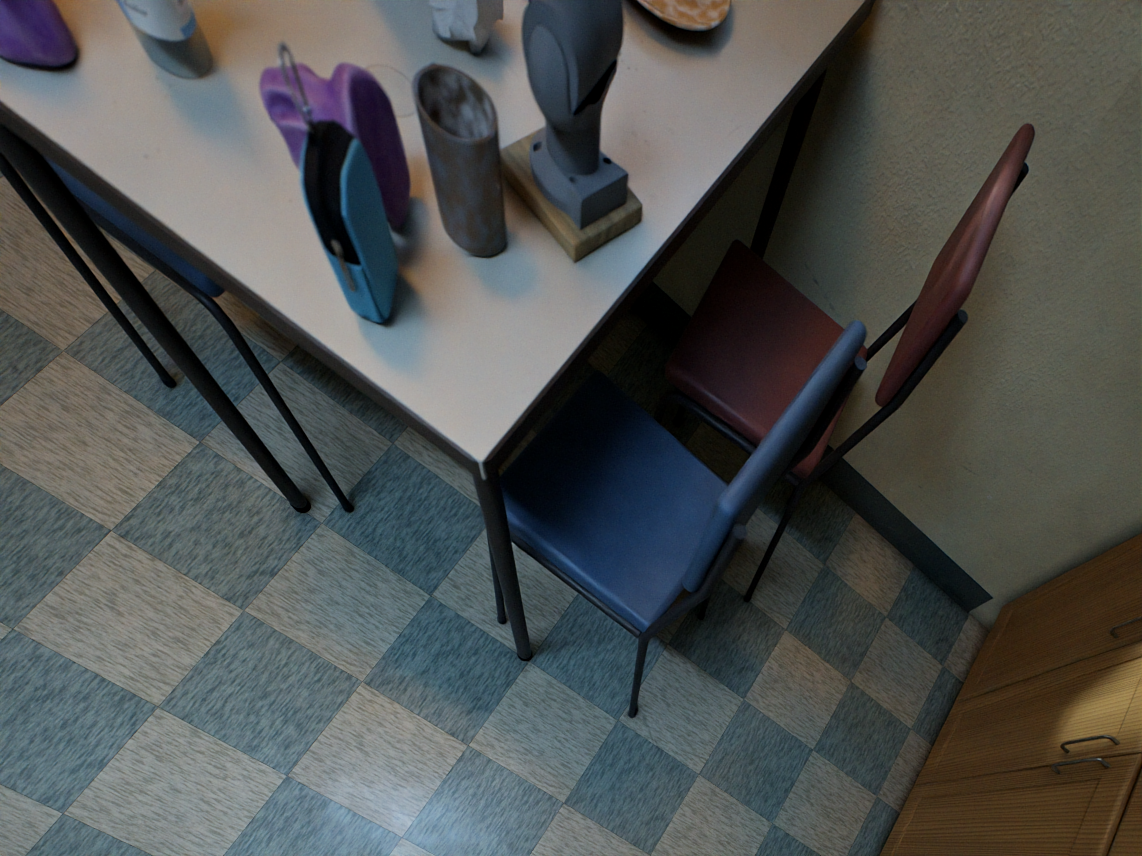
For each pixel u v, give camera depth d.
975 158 0.854
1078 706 1.079
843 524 1.561
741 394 0.937
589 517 0.838
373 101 0.444
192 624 1.047
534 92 0.468
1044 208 0.863
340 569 1.135
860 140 0.902
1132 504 1.181
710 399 0.926
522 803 1.232
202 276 0.693
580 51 0.443
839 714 1.525
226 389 1.084
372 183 0.440
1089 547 1.316
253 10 0.487
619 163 0.596
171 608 1.038
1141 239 0.839
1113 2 0.679
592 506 0.840
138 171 0.453
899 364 0.757
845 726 1.530
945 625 1.668
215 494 1.070
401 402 0.512
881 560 1.600
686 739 1.371
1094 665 1.096
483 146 0.458
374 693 1.145
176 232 0.460
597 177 0.540
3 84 0.427
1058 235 0.881
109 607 1.007
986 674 1.462
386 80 0.521
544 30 0.431
